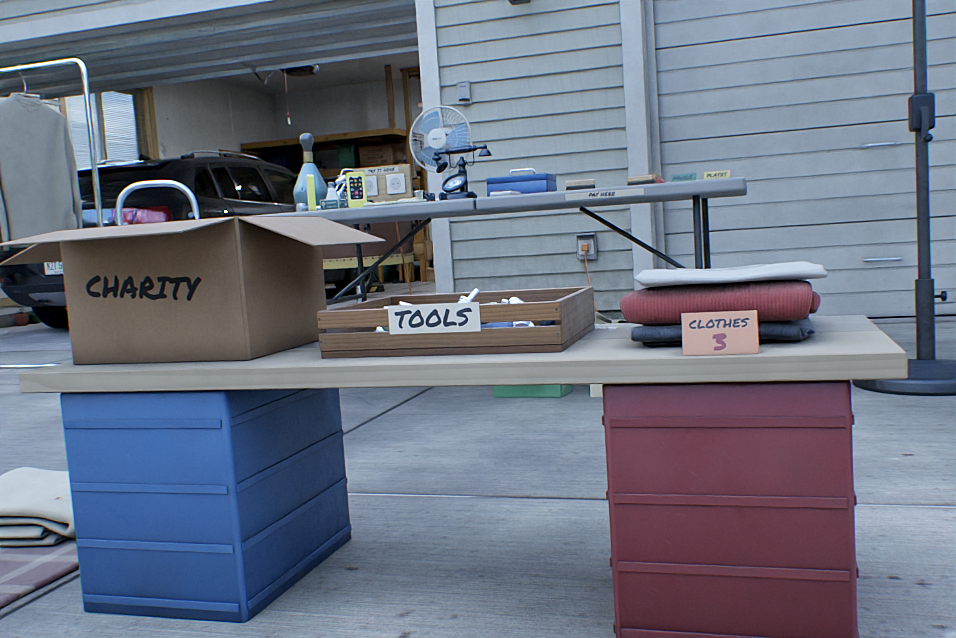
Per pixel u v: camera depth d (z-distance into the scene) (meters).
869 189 4.948
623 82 5.039
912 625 1.328
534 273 5.302
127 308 1.561
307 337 1.699
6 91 8.417
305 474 1.704
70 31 6.000
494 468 2.373
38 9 6.088
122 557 1.549
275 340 1.586
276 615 1.518
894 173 4.904
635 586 1.294
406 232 5.317
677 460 1.257
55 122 4.201
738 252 5.188
